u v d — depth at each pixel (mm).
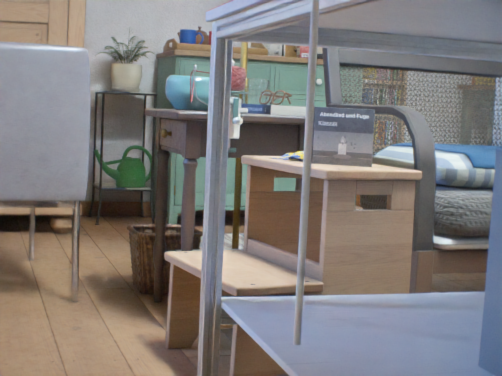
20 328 2089
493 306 1147
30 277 2692
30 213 2959
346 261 1747
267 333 1315
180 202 3908
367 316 1453
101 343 2002
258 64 3953
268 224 2065
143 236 2503
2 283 2581
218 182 1501
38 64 2259
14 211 3484
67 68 2296
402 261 1810
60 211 3543
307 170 807
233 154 2136
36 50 2258
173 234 2524
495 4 1061
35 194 2294
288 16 1076
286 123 2129
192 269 1827
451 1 1061
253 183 2035
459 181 2100
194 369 1843
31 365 1802
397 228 1795
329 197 1712
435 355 1230
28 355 1872
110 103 4166
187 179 2102
